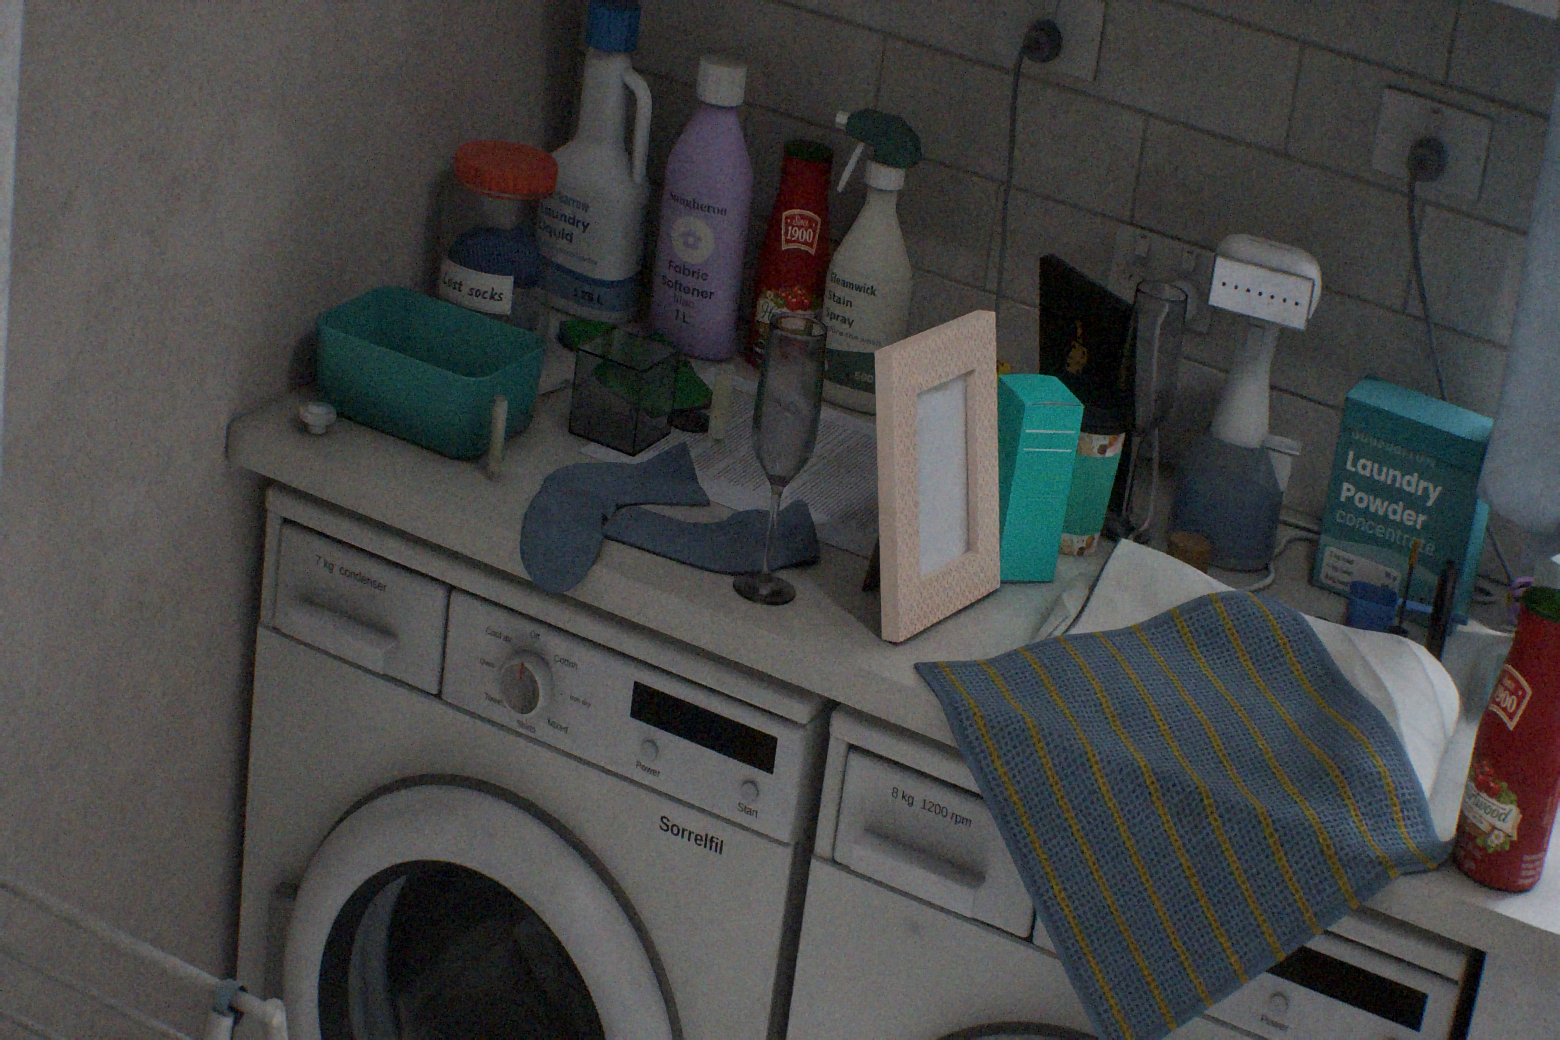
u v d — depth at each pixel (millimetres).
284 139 2701
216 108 2582
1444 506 2718
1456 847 2331
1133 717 2454
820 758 2622
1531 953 2272
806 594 2596
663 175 3200
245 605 2840
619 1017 2677
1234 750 2429
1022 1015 2541
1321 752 2414
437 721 2748
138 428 2591
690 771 2629
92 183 2434
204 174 2590
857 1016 2617
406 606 2727
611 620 2638
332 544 2751
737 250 3036
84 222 2437
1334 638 2562
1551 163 2211
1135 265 2969
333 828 2839
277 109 2676
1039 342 2925
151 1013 2853
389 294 2880
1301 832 2338
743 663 2534
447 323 2865
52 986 2671
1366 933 2374
